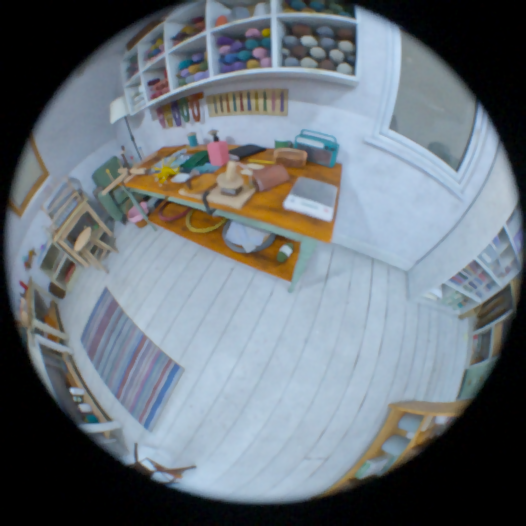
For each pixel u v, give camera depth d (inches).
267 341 35.73
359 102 18.51
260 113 29.13
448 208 21.31
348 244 50.64
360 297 41.23
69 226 32.56
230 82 23.72
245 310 40.76
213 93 27.14
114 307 37.97
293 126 29.61
